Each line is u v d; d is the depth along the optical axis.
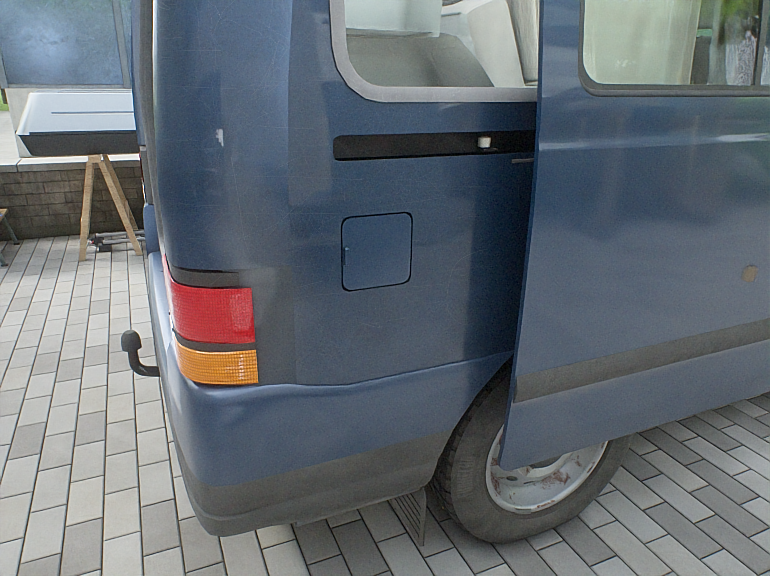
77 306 3.083
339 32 0.890
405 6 1.113
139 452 1.934
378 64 1.211
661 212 1.149
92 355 2.569
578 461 1.636
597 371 1.226
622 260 1.150
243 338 0.981
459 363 1.192
